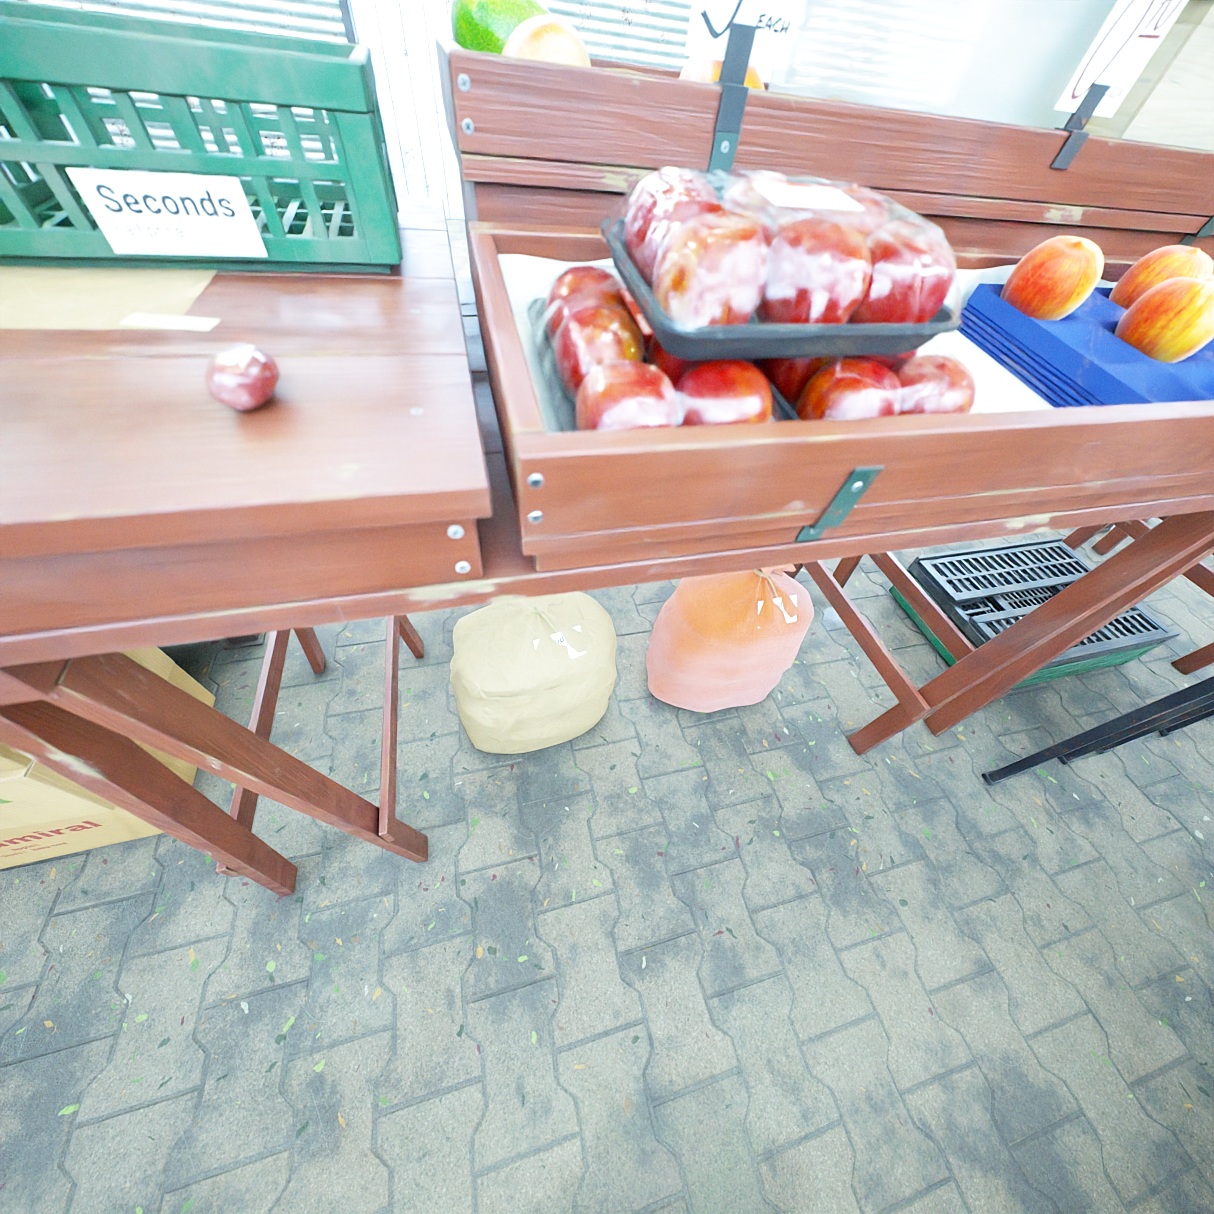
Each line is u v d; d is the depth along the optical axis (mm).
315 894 861
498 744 978
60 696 317
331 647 1190
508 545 319
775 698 1219
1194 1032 854
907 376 319
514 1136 696
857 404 296
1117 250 549
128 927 806
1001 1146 738
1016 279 448
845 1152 718
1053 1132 754
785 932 892
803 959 868
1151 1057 825
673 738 1121
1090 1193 715
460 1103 712
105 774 411
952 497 336
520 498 239
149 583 237
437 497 229
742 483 268
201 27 383
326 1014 760
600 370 269
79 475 207
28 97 385
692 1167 694
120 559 223
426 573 279
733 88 352
